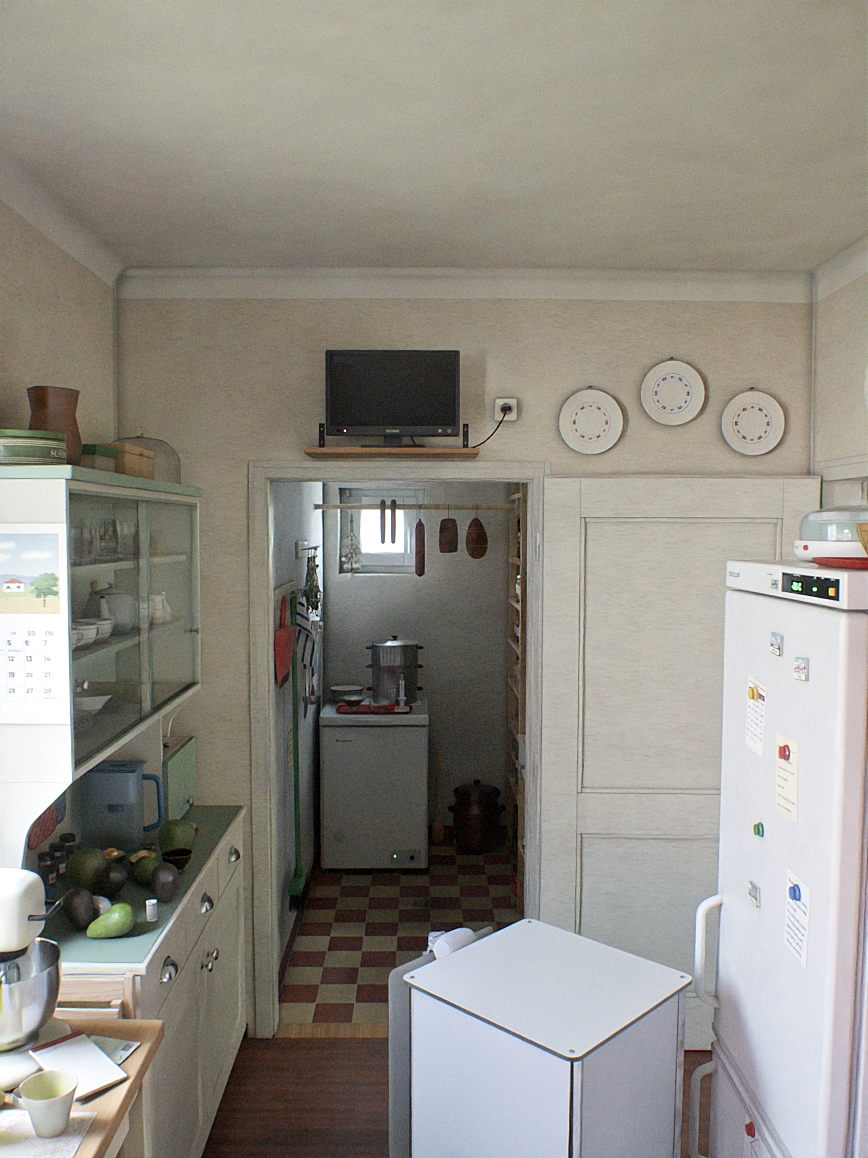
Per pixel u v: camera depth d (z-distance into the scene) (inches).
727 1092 80.36
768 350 126.71
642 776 125.99
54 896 91.18
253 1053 126.83
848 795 59.98
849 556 72.47
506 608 215.10
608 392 126.70
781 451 127.48
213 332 125.47
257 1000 130.48
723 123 79.10
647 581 124.54
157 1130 84.02
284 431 126.33
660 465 127.34
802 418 127.27
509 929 86.89
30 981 63.89
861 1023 61.14
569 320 126.09
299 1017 136.57
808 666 64.54
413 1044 77.66
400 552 219.29
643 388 125.75
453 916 173.21
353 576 195.60
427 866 195.28
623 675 125.39
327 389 121.03
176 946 91.10
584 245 114.58
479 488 213.51
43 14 61.61
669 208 100.87
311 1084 119.68
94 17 62.17
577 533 124.04
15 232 93.42
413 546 217.88
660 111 76.99
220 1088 110.50
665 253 117.63
